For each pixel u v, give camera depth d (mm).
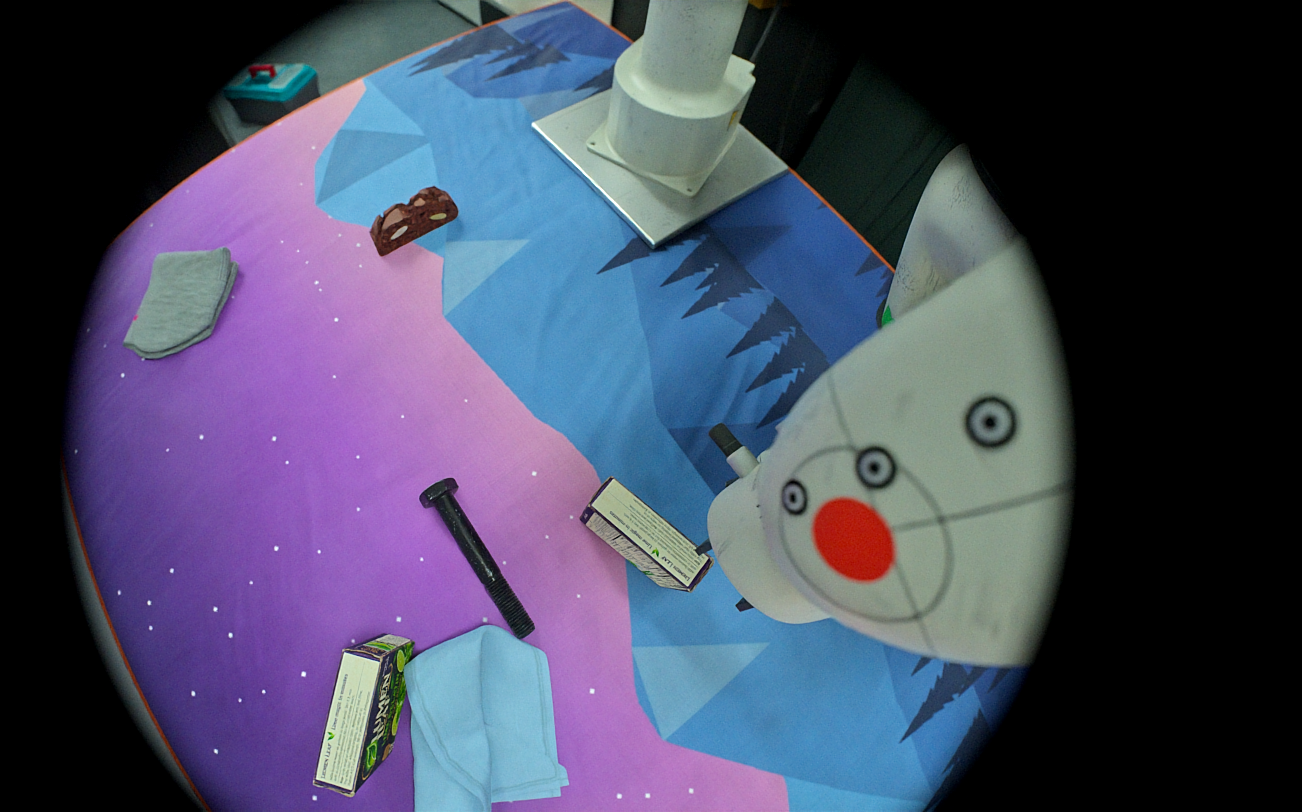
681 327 402
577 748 313
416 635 328
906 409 71
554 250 418
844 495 83
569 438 372
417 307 397
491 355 388
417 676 291
